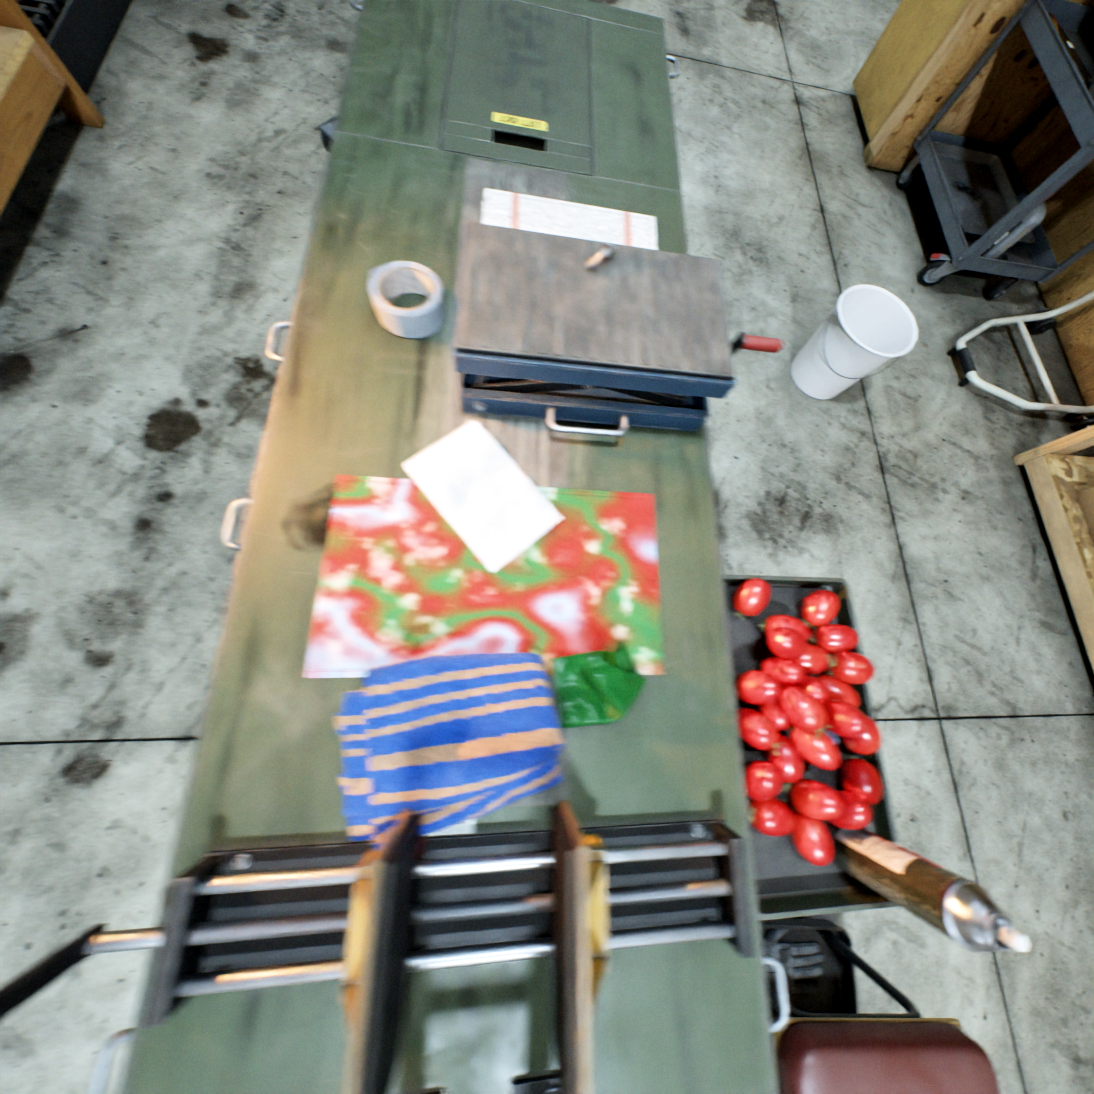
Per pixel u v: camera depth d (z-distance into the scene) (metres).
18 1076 0.744
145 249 1.226
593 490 0.627
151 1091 0.389
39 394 1.068
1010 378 1.649
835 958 0.916
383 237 0.697
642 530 0.622
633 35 0.962
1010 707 1.251
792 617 0.632
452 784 0.447
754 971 0.490
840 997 0.897
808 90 1.986
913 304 1.681
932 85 1.607
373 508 0.569
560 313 0.542
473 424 0.622
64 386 1.083
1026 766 1.206
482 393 0.600
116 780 0.879
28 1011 0.768
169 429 1.094
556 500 0.613
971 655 1.279
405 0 0.872
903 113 1.709
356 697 0.431
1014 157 1.840
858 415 1.475
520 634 0.552
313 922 0.412
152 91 1.387
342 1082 0.410
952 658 1.266
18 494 0.998
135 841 0.857
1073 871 1.142
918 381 1.566
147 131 1.341
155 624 0.968
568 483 0.625
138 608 0.972
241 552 0.529
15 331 1.102
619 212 0.792
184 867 0.436
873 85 1.868
